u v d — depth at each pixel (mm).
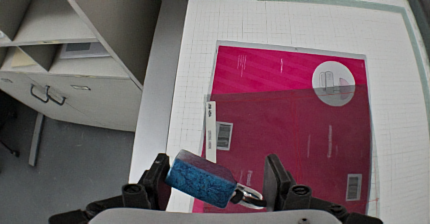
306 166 385
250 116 436
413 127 377
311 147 398
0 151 1384
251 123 430
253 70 475
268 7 537
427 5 498
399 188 332
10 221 1128
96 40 464
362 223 83
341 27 496
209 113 447
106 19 461
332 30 495
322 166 380
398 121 390
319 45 483
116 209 84
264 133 420
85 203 1203
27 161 1339
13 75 724
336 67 457
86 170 1294
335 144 393
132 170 415
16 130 1451
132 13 579
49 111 1178
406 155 357
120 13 518
